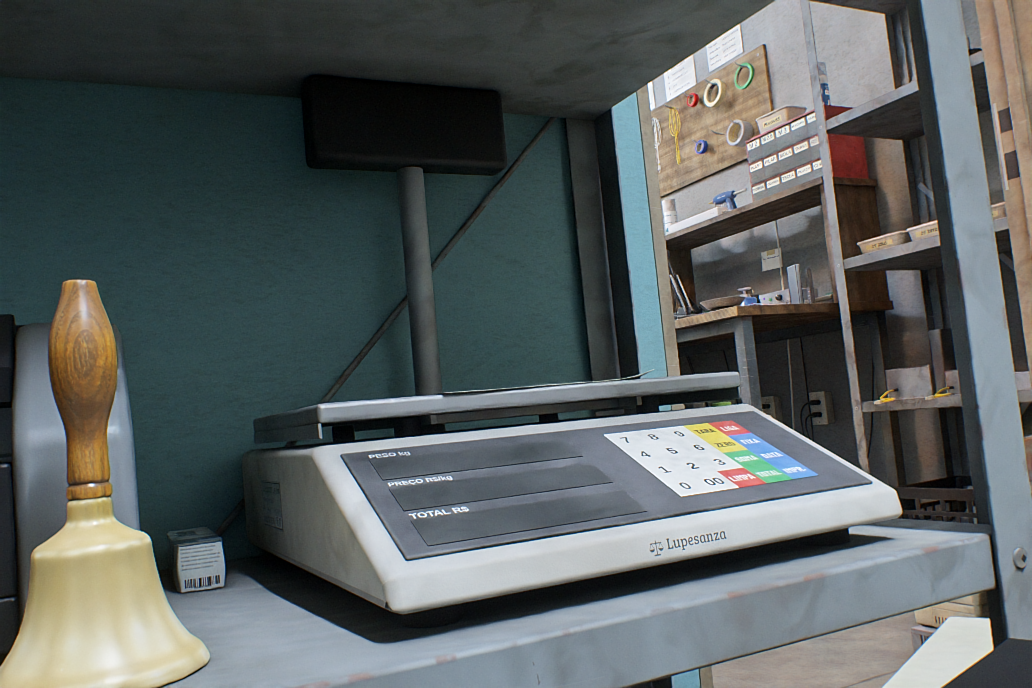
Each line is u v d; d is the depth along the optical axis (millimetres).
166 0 557
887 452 2819
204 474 686
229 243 715
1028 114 1436
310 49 649
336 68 687
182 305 693
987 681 261
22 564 387
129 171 687
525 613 395
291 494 508
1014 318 2537
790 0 3255
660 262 904
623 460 484
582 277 845
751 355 2583
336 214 757
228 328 707
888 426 2811
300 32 620
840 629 423
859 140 2905
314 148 686
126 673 320
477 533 394
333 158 692
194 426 687
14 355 447
